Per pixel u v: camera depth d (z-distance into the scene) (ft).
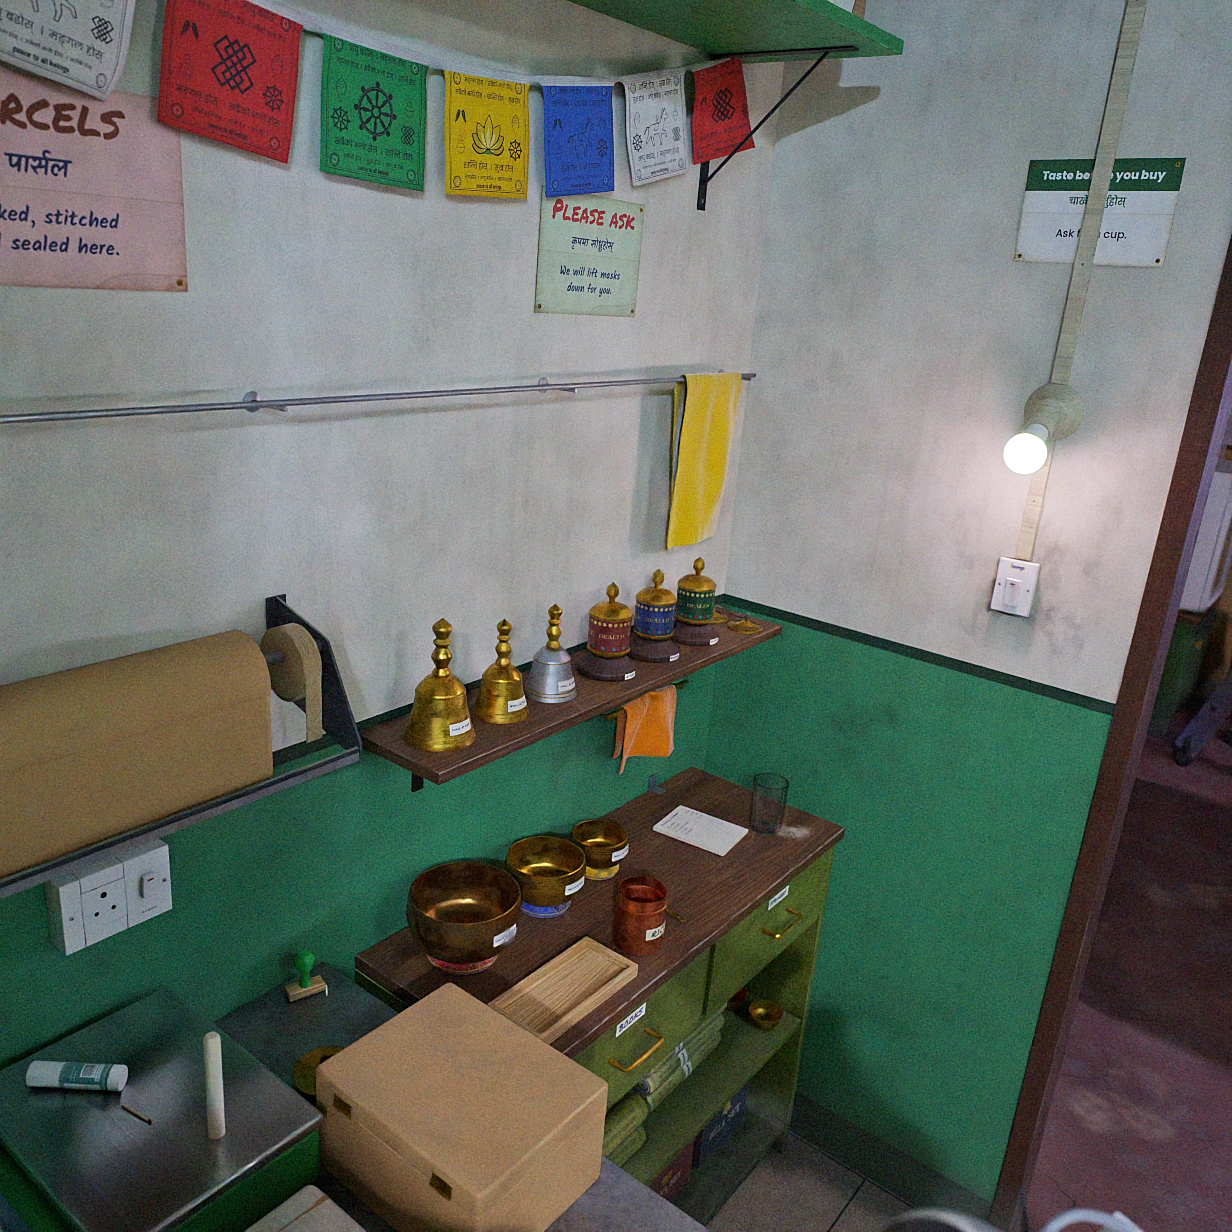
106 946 3.984
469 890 5.320
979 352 5.703
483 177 4.398
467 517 4.939
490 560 5.141
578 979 4.997
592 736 6.240
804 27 4.756
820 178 6.054
